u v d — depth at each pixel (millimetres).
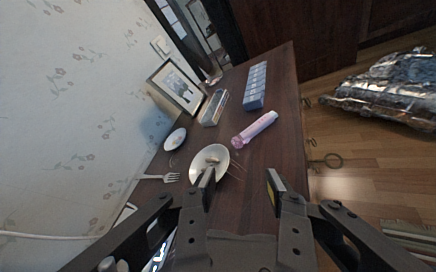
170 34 601
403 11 1080
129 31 465
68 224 301
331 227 70
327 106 1174
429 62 731
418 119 700
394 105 756
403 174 704
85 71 357
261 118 279
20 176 259
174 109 581
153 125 494
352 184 782
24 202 259
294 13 1090
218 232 63
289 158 214
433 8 1033
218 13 1209
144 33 510
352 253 68
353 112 1028
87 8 377
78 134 331
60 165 302
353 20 1062
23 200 259
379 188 717
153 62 526
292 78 332
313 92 1350
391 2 1061
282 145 234
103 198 355
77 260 52
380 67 909
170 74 456
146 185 375
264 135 268
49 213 282
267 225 175
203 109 485
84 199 326
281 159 220
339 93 946
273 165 221
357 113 1009
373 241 54
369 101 831
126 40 453
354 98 888
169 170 363
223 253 53
